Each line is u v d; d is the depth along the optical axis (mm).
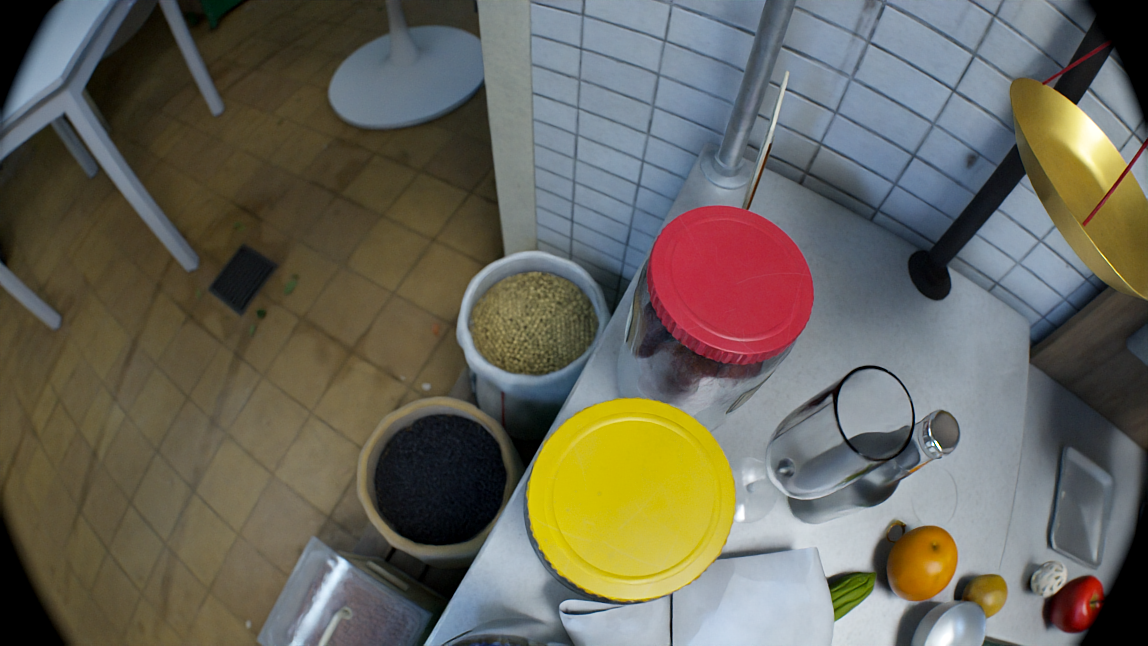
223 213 1596
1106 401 474
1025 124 281
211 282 1470
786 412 468
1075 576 394
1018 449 444
